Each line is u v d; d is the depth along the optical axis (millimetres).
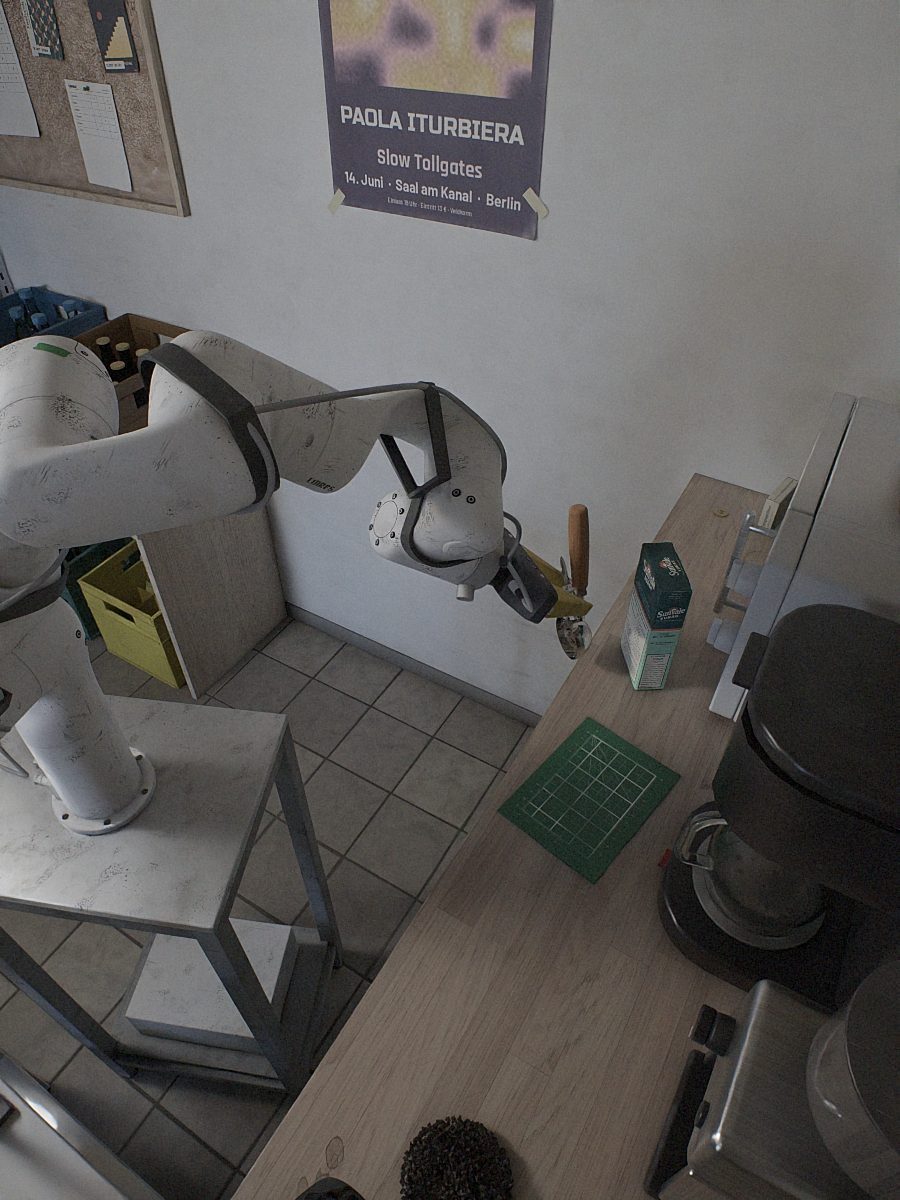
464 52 1108
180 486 491
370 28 1156
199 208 1565
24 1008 1513
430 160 1242
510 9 1040
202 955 1358
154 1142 1344
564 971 713
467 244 1304
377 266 1427
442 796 1898
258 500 529
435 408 673
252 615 2208
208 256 1635
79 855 863
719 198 1056
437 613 1979
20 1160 747
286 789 1096
